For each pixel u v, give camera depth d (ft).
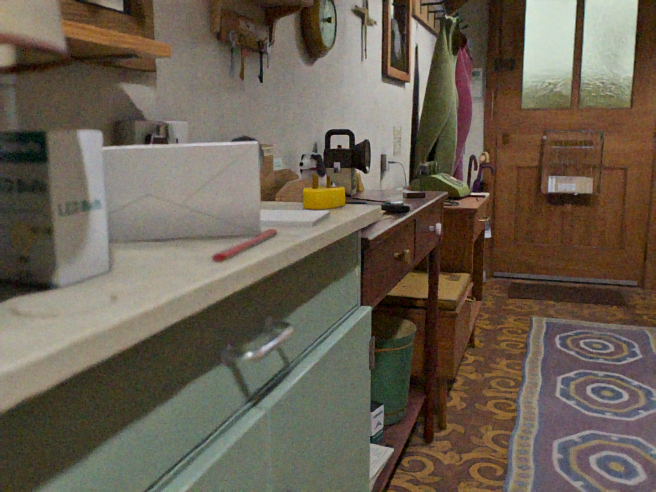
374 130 7.575
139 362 1.499
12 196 1.494
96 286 1.526
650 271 12.684
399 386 5.656
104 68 2.941
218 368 1.876
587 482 5.695
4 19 1.030
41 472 1.213
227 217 2.129
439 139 9.444
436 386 6.374
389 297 6.664
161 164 1.968
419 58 9.902
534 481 5.724
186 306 1.490
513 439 6.520
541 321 10.595
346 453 3.013
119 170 1.960
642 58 12.133
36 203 1.475
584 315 10.996
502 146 13.304
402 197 5.553
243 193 2.079
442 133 9.429
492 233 13.688
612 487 5.608
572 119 12.749
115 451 1.429
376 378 5.563
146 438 1.543
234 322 1.959
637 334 9.878
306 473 2.486
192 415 1.747
